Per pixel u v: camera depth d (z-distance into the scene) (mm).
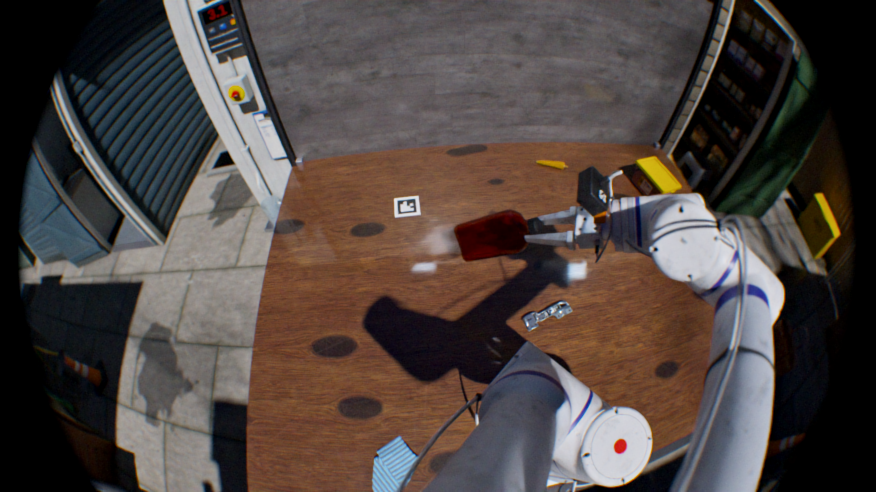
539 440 308
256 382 778
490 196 1158
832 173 1451
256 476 620
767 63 1379
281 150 1565
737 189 1960
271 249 1041
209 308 1824
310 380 792
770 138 1416
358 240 1056
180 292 1887
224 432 1371
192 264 2027
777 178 1704
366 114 1152
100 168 1305
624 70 1021
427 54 969
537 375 467
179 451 1240
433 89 1093
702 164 2318
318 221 1106
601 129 1291
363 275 980
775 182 1769
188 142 2457
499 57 995
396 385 791
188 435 1317
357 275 980
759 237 2090
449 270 986
